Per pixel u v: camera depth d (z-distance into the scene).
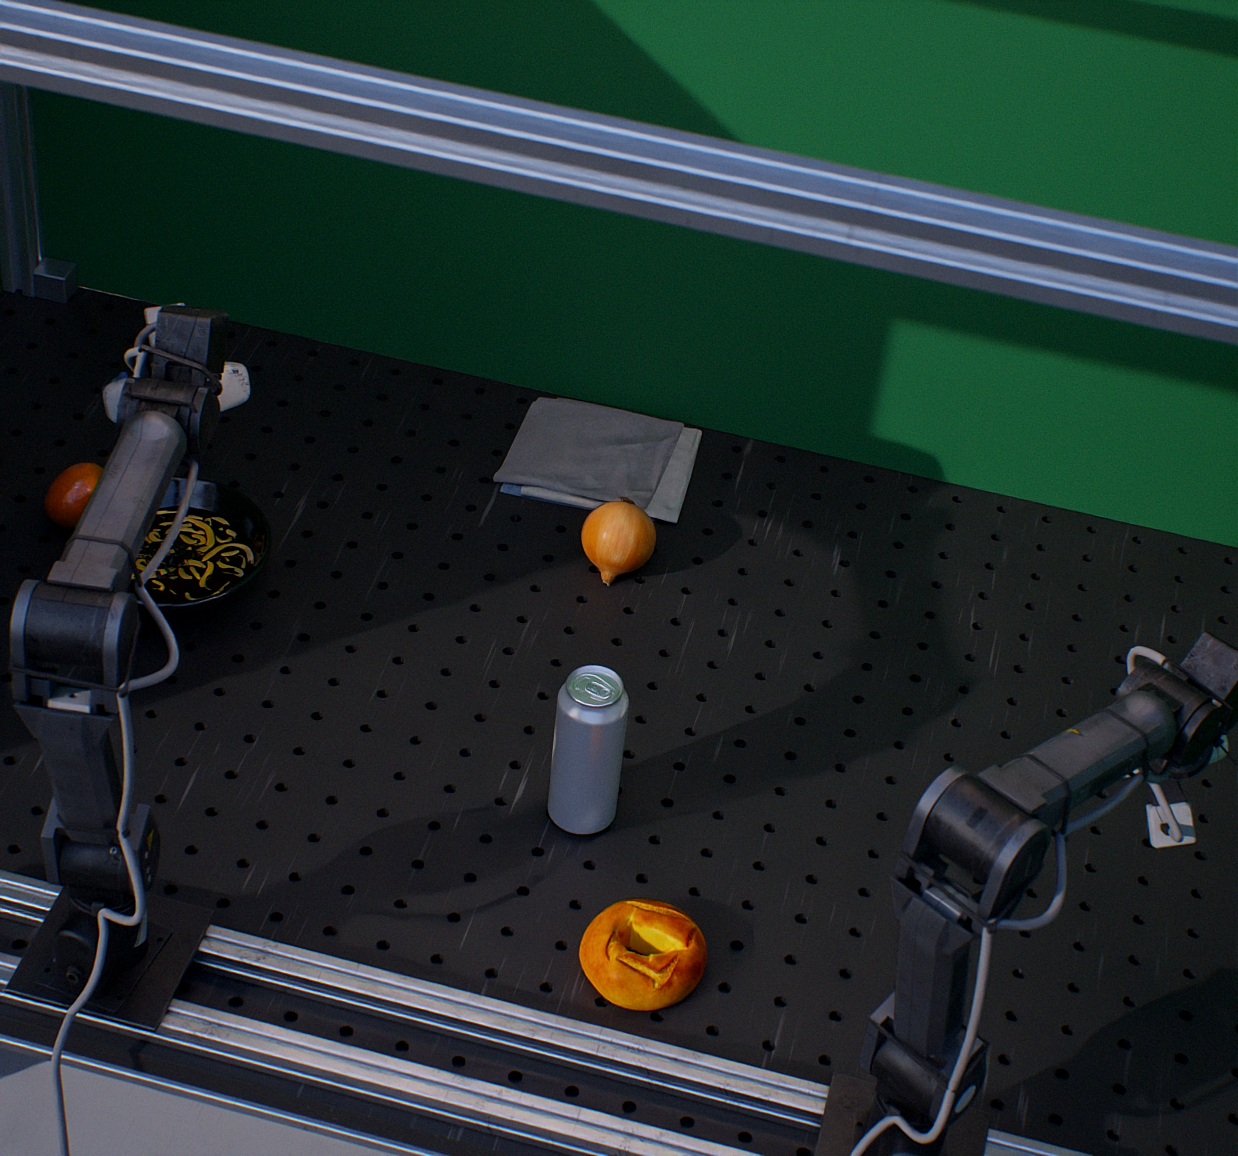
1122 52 2.391
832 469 2.774
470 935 2.223
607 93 2.567
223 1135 2.618
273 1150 2.609
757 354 2.729
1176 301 1.387
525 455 2.734
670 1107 2.099
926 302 2.629
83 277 2.907
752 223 1.415
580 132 1.435
